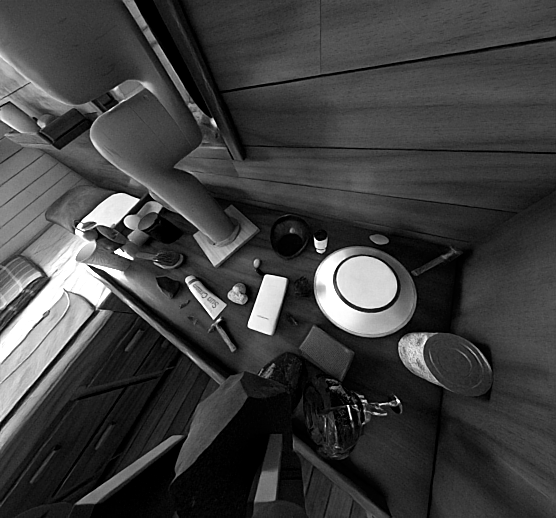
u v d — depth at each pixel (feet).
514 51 0.450
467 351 0.690
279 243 1.471
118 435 3.196
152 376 3.533
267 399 0.226
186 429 3.441
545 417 0.467
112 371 2.718
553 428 0.446
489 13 0.422
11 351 2.428
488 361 0.671
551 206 0.646
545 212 0.660
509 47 0.449
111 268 1.769
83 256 1.646
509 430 0.533
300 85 0.719
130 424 3.430
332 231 1.413
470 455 0.615
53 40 0.540
